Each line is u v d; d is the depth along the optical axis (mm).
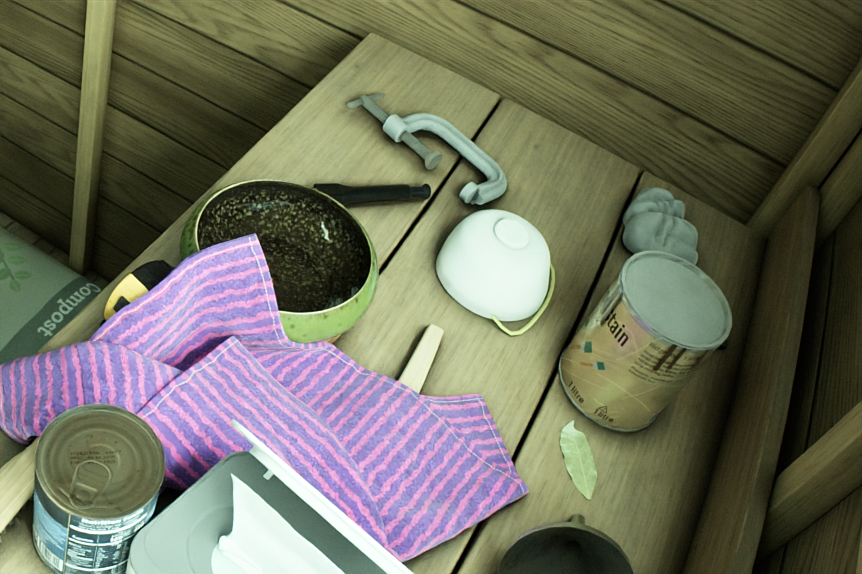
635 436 740
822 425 645
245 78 1426
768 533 601
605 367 718
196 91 1512
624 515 685
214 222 867
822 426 644
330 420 733
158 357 759
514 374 786
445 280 854
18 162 1971
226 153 1545
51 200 1968
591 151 1016
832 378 673
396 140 995
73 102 1739
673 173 1026
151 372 707
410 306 839
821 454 553
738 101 923
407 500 677
